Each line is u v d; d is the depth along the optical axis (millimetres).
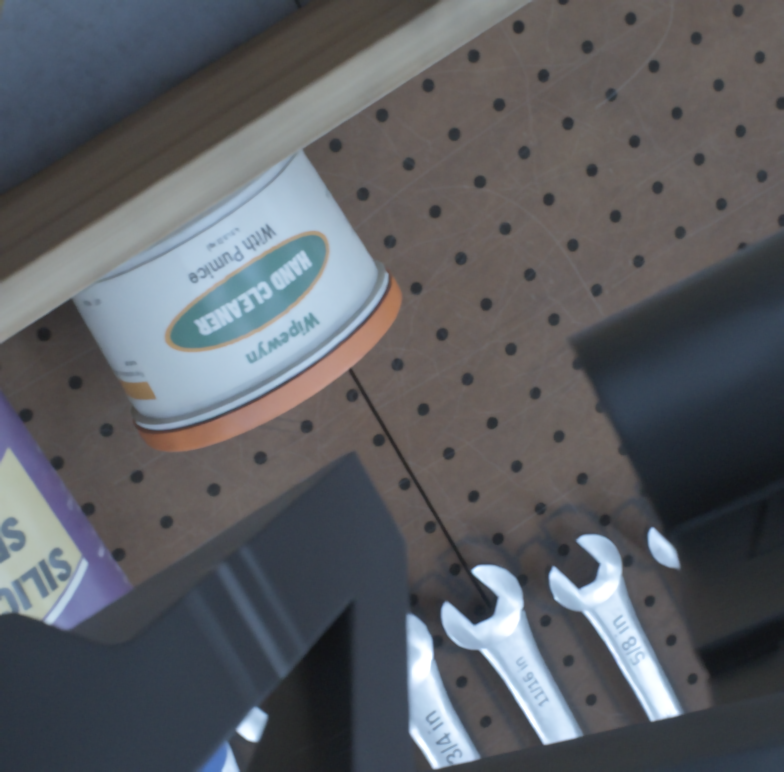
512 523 894
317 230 712
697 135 891
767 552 82
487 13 698
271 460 846
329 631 152
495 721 911
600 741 51
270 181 700
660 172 888
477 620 881
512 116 856
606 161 877
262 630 135
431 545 881
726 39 887
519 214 866
